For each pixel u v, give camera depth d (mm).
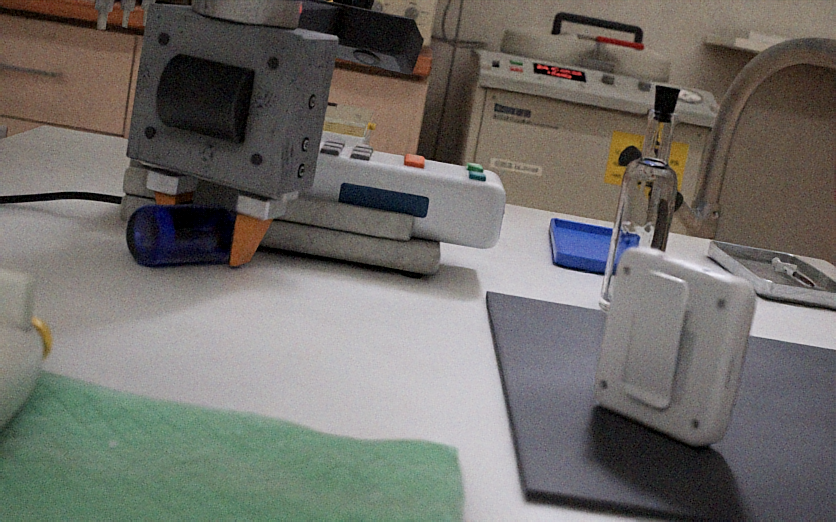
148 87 701
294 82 673
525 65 2435
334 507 399
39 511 363
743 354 521
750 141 3024
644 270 542
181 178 721
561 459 485
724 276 517
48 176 905
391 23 787
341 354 591
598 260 904
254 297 667
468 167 825
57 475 390
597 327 718
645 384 539
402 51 780
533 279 845
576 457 491
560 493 449
